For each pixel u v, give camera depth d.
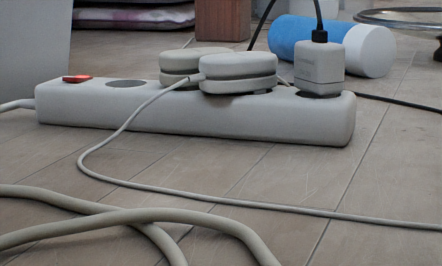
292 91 0.590
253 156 0.538
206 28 1.198
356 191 0.458
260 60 0.573
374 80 0.842
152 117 0.601
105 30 1.400
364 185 0.470
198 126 0.589
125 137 0.596
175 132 0.599
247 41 1.206
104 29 1.418
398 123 0.634
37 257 0.363
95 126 0.623
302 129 0.561
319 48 0.548
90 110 0.619
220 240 0.384
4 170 0.509
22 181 0.485
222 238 0.386
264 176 0.491
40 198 0.441
